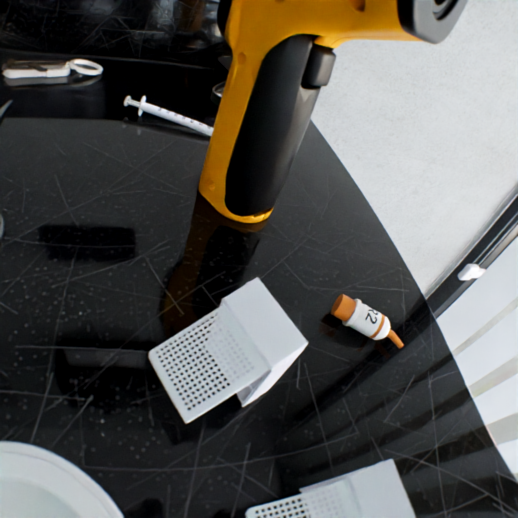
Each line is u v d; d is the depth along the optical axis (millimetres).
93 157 199
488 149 571
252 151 161
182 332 109
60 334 121
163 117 245
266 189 177
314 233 206
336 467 114
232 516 94
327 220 219
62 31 294
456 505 112
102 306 135
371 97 459
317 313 165
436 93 462
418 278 900
